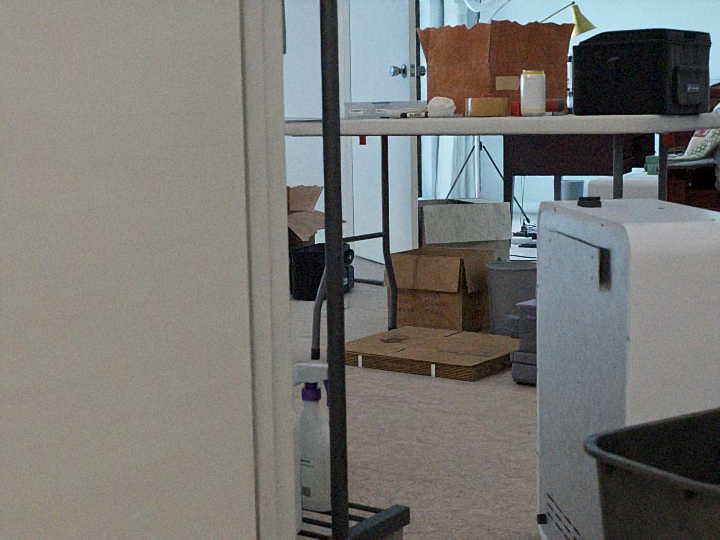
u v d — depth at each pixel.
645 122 2.950
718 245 1.591
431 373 3.454
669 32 2.992
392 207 5.817
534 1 8.664
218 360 1.305
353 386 3.352
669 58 3.000
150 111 1.194
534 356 3.278
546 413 2.070
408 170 5.597
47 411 1.100
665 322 1.595
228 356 1.320
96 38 1.127
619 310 1.639
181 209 1.241
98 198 1.140
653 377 1.603
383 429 2.890
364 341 3.765
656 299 1.589
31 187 1.070
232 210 1.312
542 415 2.099
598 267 1.690
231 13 1.292
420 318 4.138
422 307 4.129
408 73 5.524
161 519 1.241
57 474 1.115
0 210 1.042
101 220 1.145
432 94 3.594
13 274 1.058
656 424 1.450
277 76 1.430
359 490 2.425
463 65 3.495
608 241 1.680
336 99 1.762
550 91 3.605
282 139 1.445
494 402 3.137
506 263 4.135
